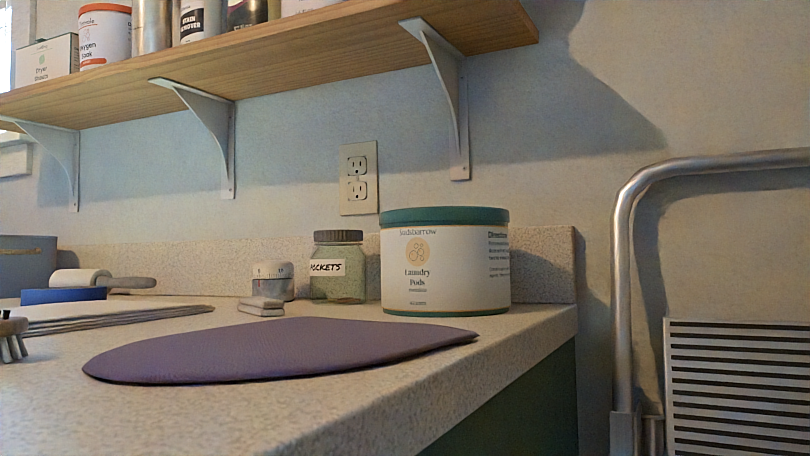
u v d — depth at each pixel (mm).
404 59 798
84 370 303
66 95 940
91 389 274
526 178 749
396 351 334
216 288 966
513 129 760
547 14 747
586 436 698
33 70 1035
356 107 877
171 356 311
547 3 747
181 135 1052
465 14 653
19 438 199
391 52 769
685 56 668
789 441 532
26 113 1048
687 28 669
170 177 1060
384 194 847
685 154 663
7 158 1287
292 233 922
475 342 402
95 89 911
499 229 600
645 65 688
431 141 815
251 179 968
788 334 559
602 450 689
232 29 825
